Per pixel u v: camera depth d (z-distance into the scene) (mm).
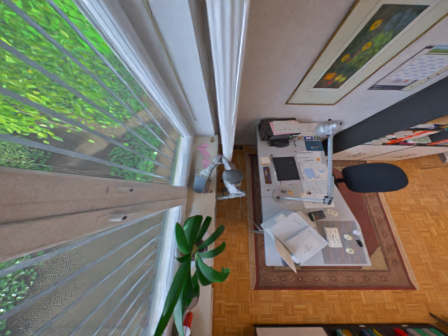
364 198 1938
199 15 528
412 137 1251
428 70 822
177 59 546
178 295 549
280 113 1300
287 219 977
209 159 1225
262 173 1274
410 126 1036
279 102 1140
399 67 807
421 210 1902
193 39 473
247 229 1779
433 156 2203
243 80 917
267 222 1072
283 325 1447
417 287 1594
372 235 1772
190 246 709
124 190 360
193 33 455
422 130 1093
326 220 1139
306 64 798
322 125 751
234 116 585
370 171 1212
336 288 1570
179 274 598
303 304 1522
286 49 715
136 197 480
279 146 1319
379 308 1521
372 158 2004
